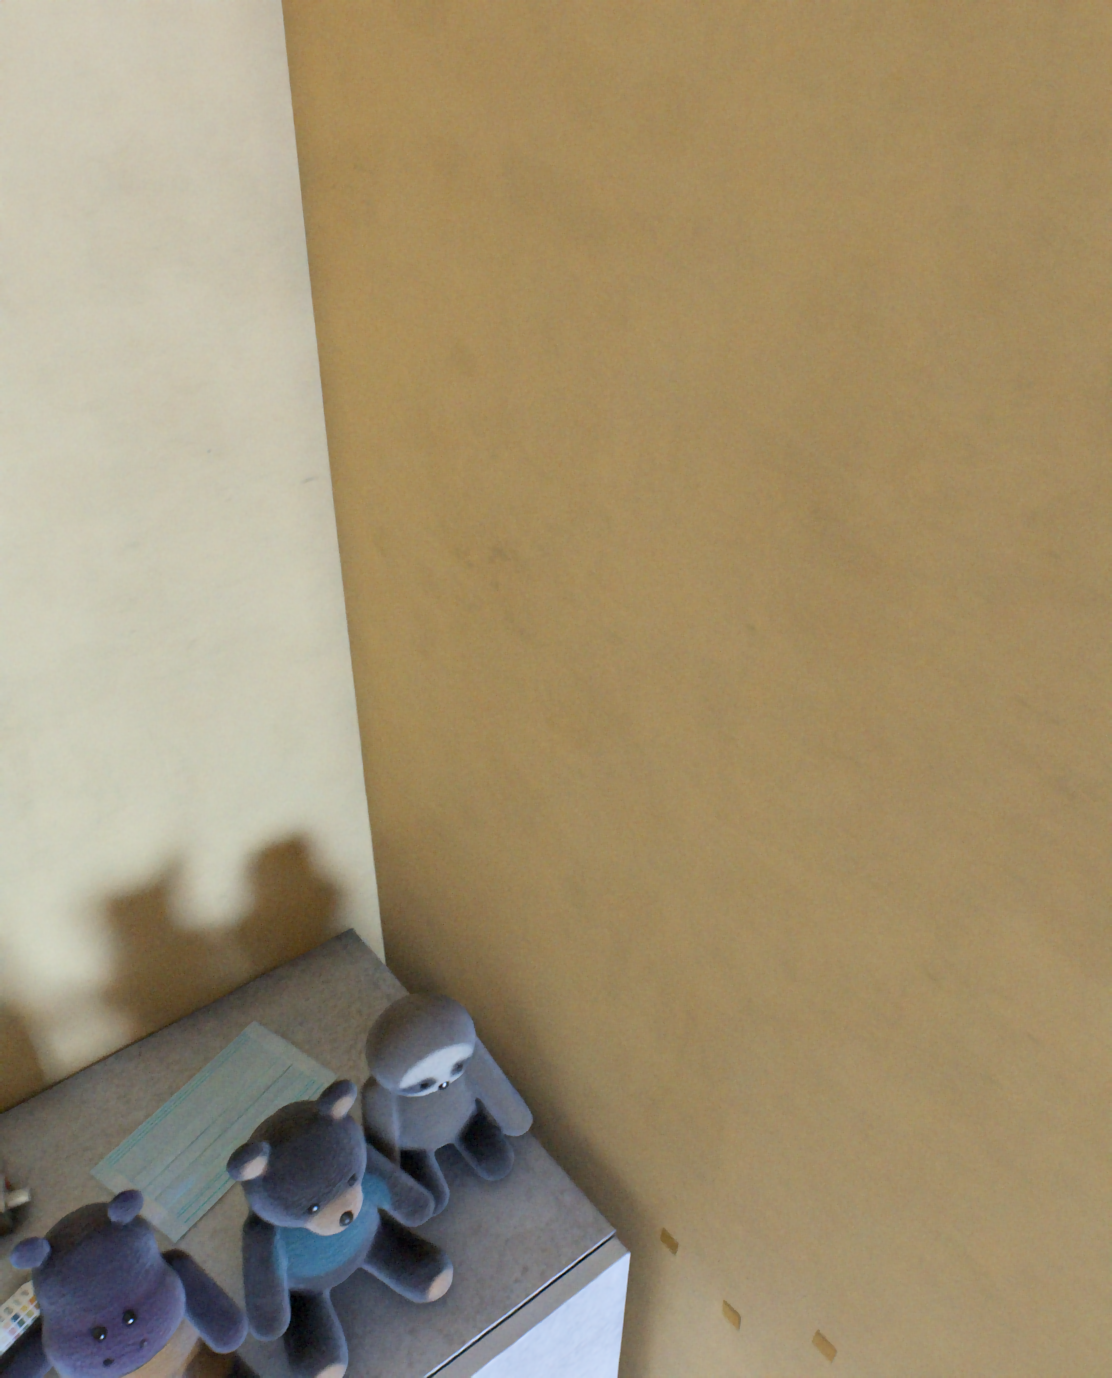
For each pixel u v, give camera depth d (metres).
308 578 0.872
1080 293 0.359
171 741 0.861
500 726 0.772
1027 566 0.410
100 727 0.817
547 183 0.540
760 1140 0.699
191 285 0.711
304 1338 0.750
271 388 0.779
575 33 0.490
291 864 1.001
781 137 0.427
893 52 0.379
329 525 0.861
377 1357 0.774
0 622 0.734
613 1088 0.837
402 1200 0.793
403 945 1.085
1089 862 0.434
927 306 0.404
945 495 0.427
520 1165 0.892
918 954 0.528
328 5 0.628
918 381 0.419
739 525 0.521
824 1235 0.680
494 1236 0.846
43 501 0.715
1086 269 0.355
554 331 0.576
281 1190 0.711
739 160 0.446
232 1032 0.989
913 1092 0.566
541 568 0.663
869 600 0.476
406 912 1.046
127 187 0.660
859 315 0.429
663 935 0.703
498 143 0.557
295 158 0.715
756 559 0.520
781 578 0.512
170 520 0.777
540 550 0.657
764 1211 0.727
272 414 0.788
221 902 0.970
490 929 0.909
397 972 1.128
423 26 0.570
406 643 0.842
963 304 0.393
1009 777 0.450
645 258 0.507
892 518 0.451
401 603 0.824
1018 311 0.378
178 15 0.634
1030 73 0.346
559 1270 0.825
